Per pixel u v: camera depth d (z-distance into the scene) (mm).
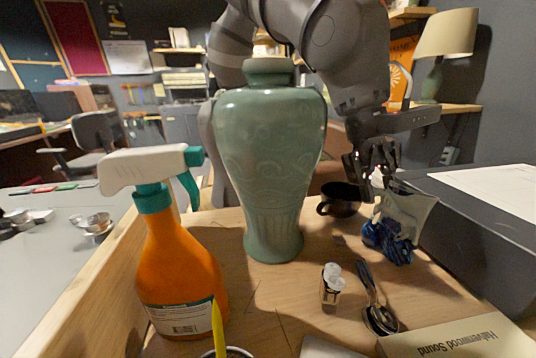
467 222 312
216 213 544
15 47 2817
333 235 437
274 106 236
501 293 279
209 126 691
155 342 273
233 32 544
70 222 278
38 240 246
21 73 2910
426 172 464
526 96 907
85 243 239
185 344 269
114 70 3389
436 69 1123
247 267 380
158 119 3861
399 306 307
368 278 335
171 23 3280
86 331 177
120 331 221
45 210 308
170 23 3278
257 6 401
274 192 299
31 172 2306
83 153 2886
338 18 276
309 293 330
